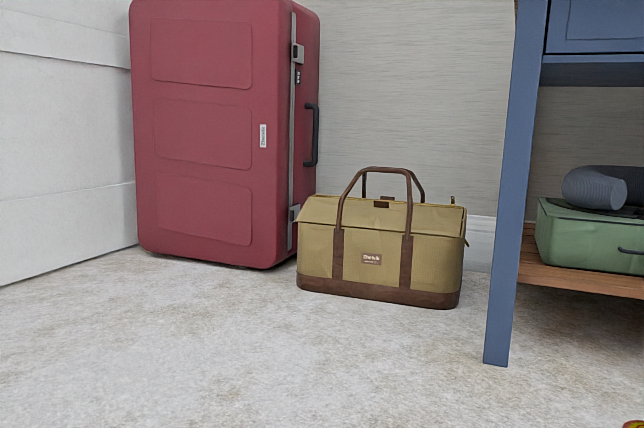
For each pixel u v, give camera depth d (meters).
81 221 1.433
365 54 1.534
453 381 0.867
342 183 1.631
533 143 1.405
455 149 1.484
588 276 0.924
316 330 1.055
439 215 1.223
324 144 1.631
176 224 1.477
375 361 0.929
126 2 1.523
